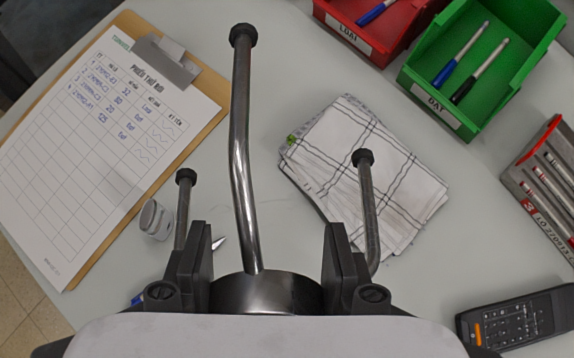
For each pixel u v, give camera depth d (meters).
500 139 0.552
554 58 0.583
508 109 0.562
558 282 0.505
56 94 0.572
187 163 0.549
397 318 0.113
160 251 0.523
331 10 0.547
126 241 0.526
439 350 0.103
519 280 0.508
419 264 0.516
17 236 0.524
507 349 0.466
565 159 0.531
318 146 0.522
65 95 0.571
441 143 0.551
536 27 0.546
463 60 0.576
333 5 0.597
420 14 0.504
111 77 0.575
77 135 0.556
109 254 0.523
